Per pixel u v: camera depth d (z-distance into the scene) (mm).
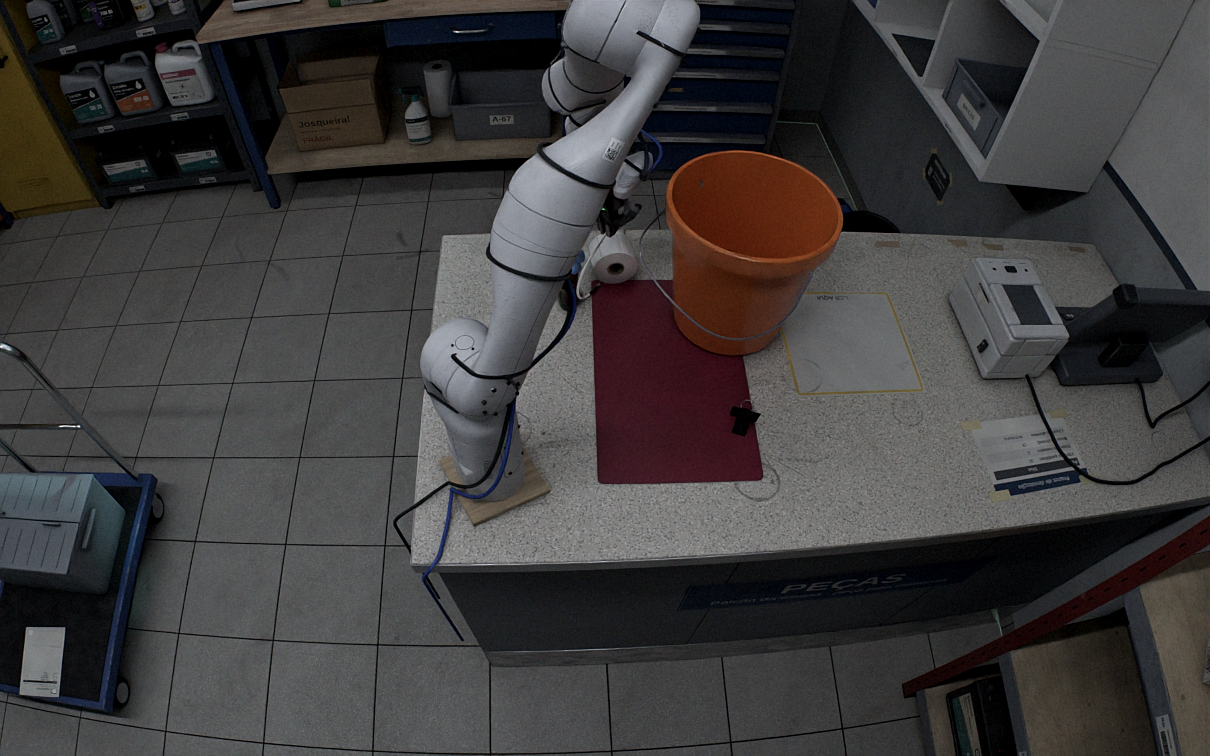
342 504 2044
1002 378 1173
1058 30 1059
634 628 1458
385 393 2276
